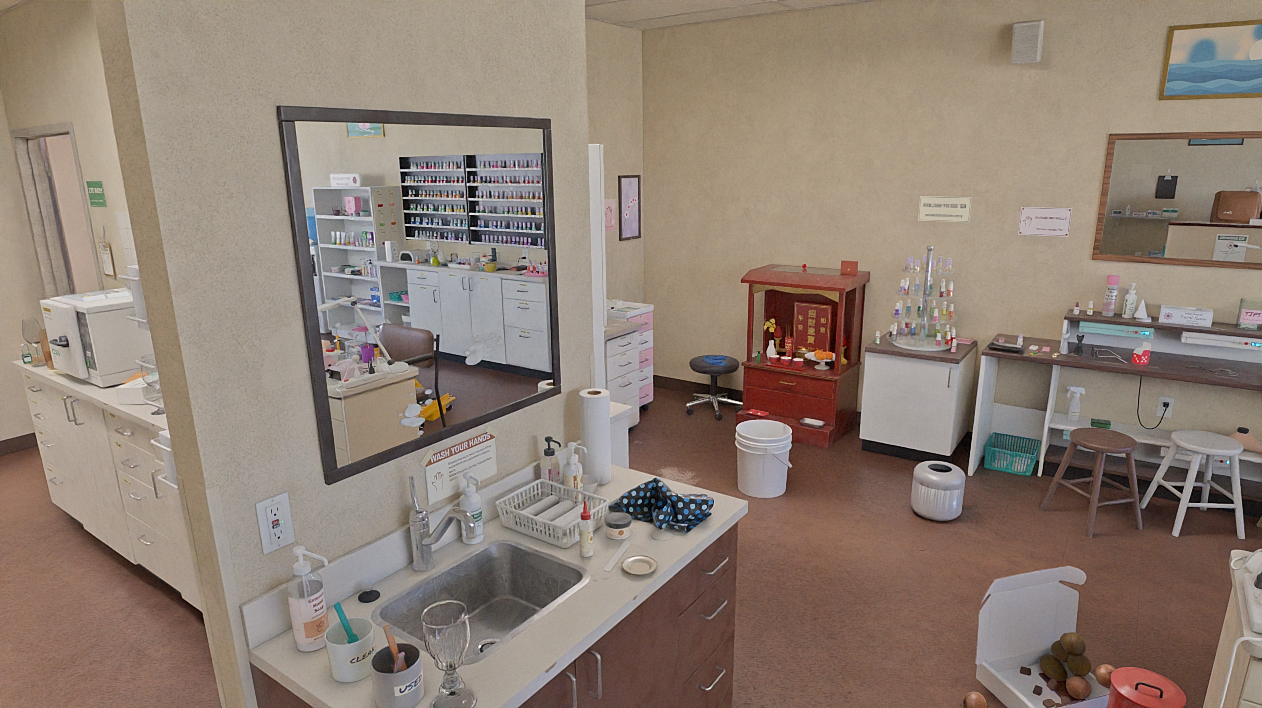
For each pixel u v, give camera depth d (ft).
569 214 6.990
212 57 4.208
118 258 13.179
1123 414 13.690
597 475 7.273
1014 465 14.051
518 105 6.247
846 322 16.394
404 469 5.798
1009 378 14.724
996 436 15.066
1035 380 14.452
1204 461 12.461
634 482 7.358
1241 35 11.513
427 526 5.755
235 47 4.304
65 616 10.012
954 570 10.852
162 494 9.423
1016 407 14.719
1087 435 12.016
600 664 5.122
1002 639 8.466
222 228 4.396
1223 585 10.286
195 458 4.527
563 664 4.811
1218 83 11.814
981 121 13.995
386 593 5.509
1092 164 13.109
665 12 15.659
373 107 5.116
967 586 10.438
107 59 4.052
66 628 9.746
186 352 4.327
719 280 18.084
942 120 14.389
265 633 4.942
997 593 8.331
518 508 6.843
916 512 12.483
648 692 6.000
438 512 6.084
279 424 4.878
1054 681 8.321
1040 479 13.840
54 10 12.538
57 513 13.059
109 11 3.917
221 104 4.287
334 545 5.363
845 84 15.309
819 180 16.086
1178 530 11.625
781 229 16.852
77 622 9.877
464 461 6.305
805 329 16.780
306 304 4.857
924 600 10.131
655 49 17.690
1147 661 8.778
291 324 4.849
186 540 9.292
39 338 11.154
